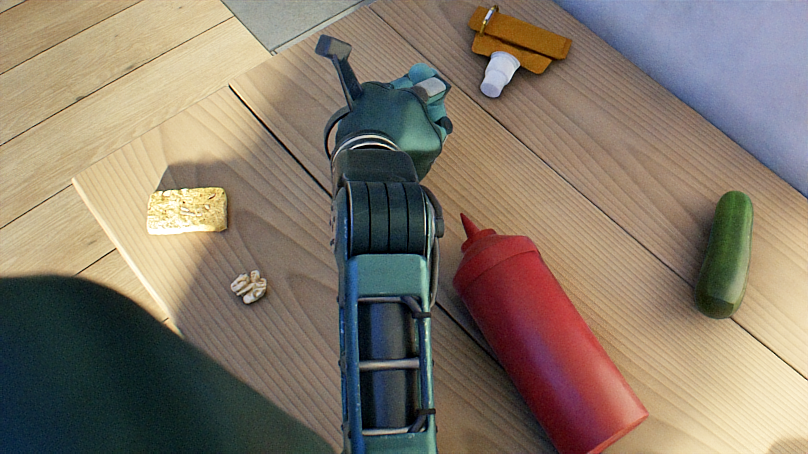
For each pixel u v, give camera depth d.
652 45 0.920
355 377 0.479
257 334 0.610
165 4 1.762
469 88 0.842
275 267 0.653
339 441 0.571
